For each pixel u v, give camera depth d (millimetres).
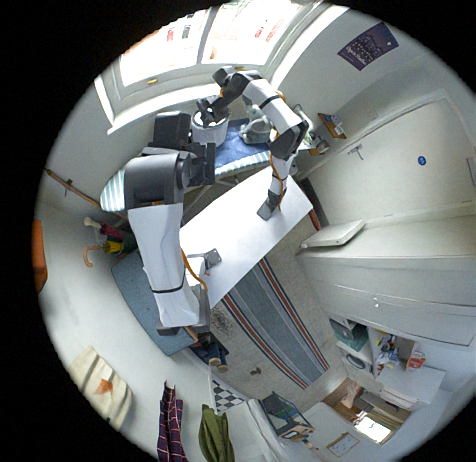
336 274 1279
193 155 220
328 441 836
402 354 1435
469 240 317
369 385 1657
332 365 2096
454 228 478
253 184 709
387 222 1133
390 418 1428
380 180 1014
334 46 199
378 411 2071
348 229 1240
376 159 938
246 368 1424
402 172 805
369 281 963
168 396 400
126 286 628
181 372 746
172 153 114
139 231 112
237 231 665
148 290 714
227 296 1421
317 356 1923
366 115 752
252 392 1405
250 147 679
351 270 1087
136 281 675
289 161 437
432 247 532
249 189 699
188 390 624
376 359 1211
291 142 325
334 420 1335
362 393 2937
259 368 1498
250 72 196
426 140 489
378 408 1987
